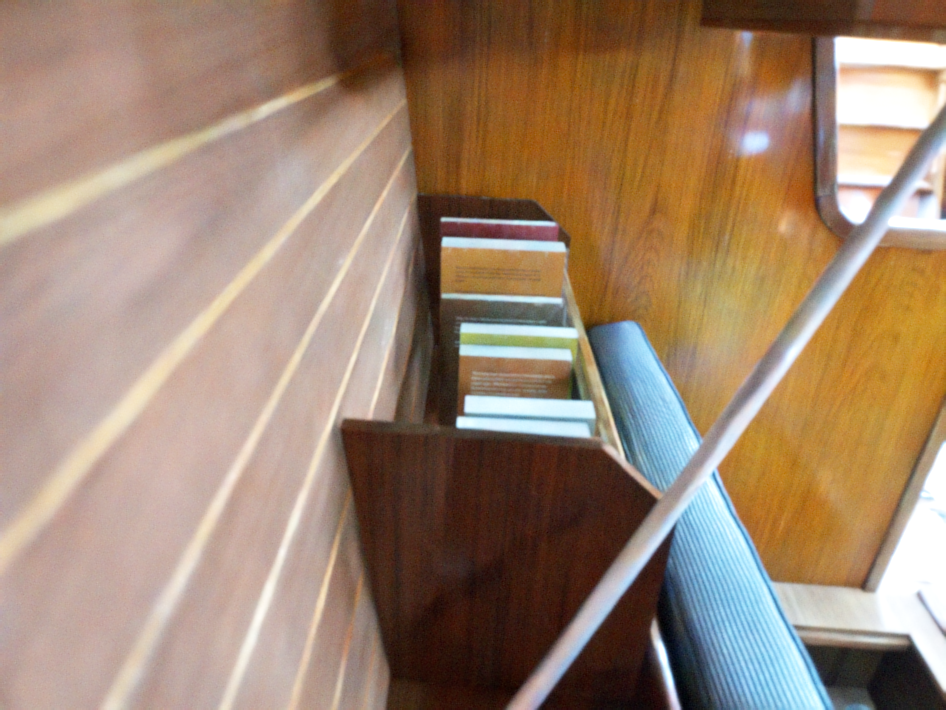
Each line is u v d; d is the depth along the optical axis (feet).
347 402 1.520
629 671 1.644
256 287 1.012
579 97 2.960
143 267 0.696
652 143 3.025
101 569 0.584
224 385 0.873
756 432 3.680
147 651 0.643
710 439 1.247
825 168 2.976
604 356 3.057
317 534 1.218
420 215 3.164
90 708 0.551
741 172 3.052
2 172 0.502
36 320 0.529
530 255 2.554
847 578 4.115
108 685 0.578
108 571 0.594
